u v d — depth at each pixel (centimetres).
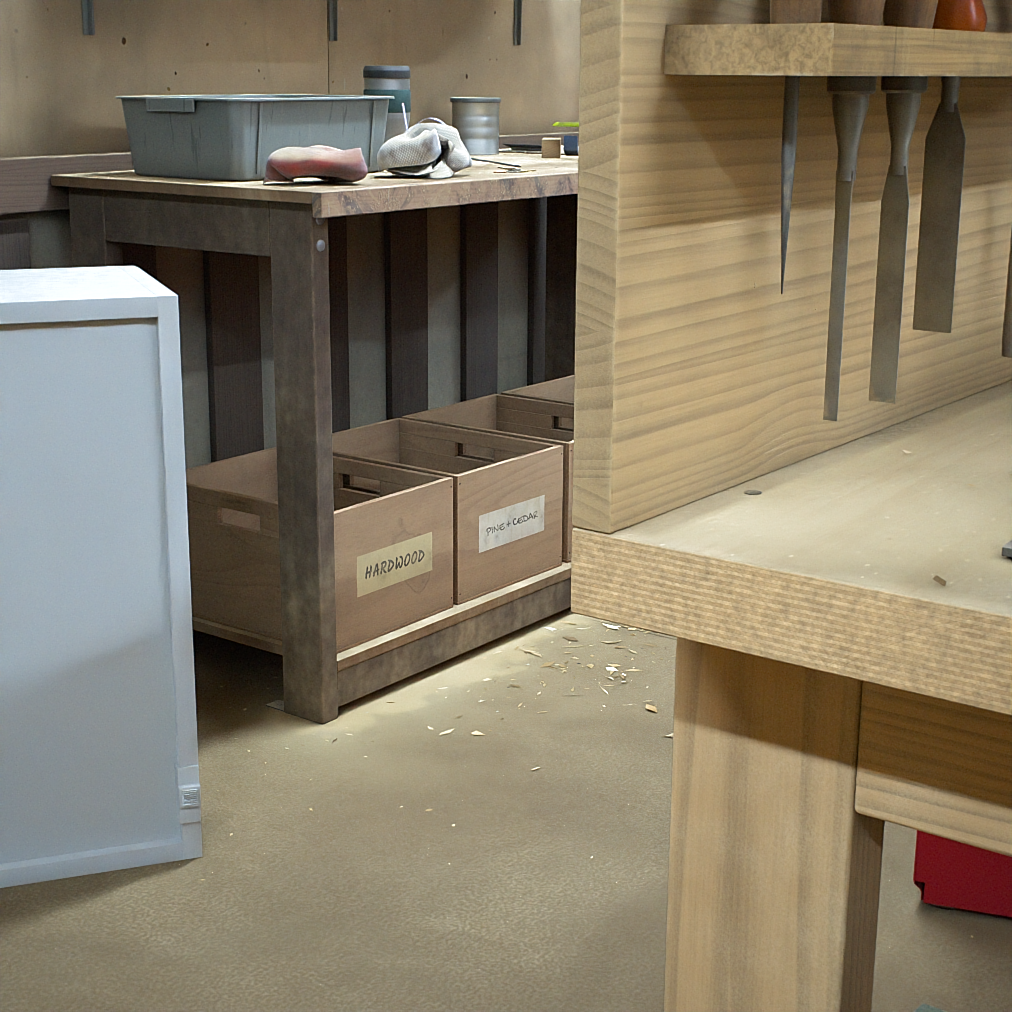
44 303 201.7
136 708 220.0
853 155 68.5
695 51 62.3
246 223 259.8
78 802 220.3
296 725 272.1
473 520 300.9
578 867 224.3
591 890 218.1
